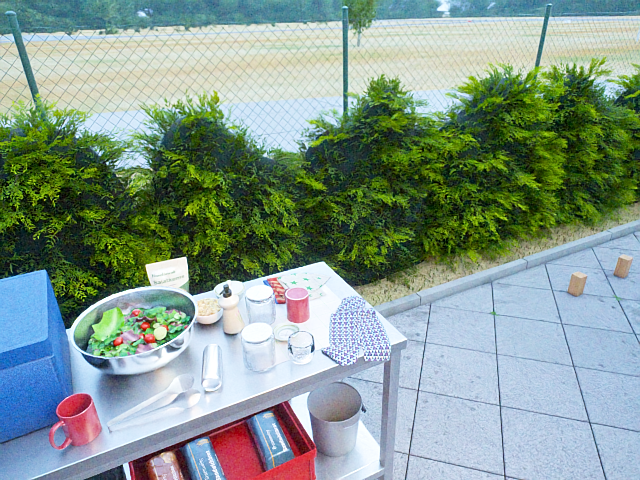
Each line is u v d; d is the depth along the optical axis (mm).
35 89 2943
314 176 2841
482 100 3341
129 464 1581
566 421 2165
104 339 1391
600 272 3385
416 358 2581
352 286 3244
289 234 2713
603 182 4140
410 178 3143
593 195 4152
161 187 2456
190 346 1468
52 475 1075
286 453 1686
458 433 2116
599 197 4198
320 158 2817
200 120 2453
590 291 3160
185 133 2416
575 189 4027
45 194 2175
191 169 2291
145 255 2409
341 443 1743
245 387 1300
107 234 2360
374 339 1477
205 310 1555
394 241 3264
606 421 2160
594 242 3739
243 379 1329
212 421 1236
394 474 1934
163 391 1247
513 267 3359
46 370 1124
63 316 2331
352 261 3149
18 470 1074
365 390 2370
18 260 2201
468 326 2835
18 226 2138
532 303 3044
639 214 4332
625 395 2303
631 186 4439
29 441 1148
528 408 2240
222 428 1895
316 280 1800
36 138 2020
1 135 2112
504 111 3362
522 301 3068
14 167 1974
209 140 2473
